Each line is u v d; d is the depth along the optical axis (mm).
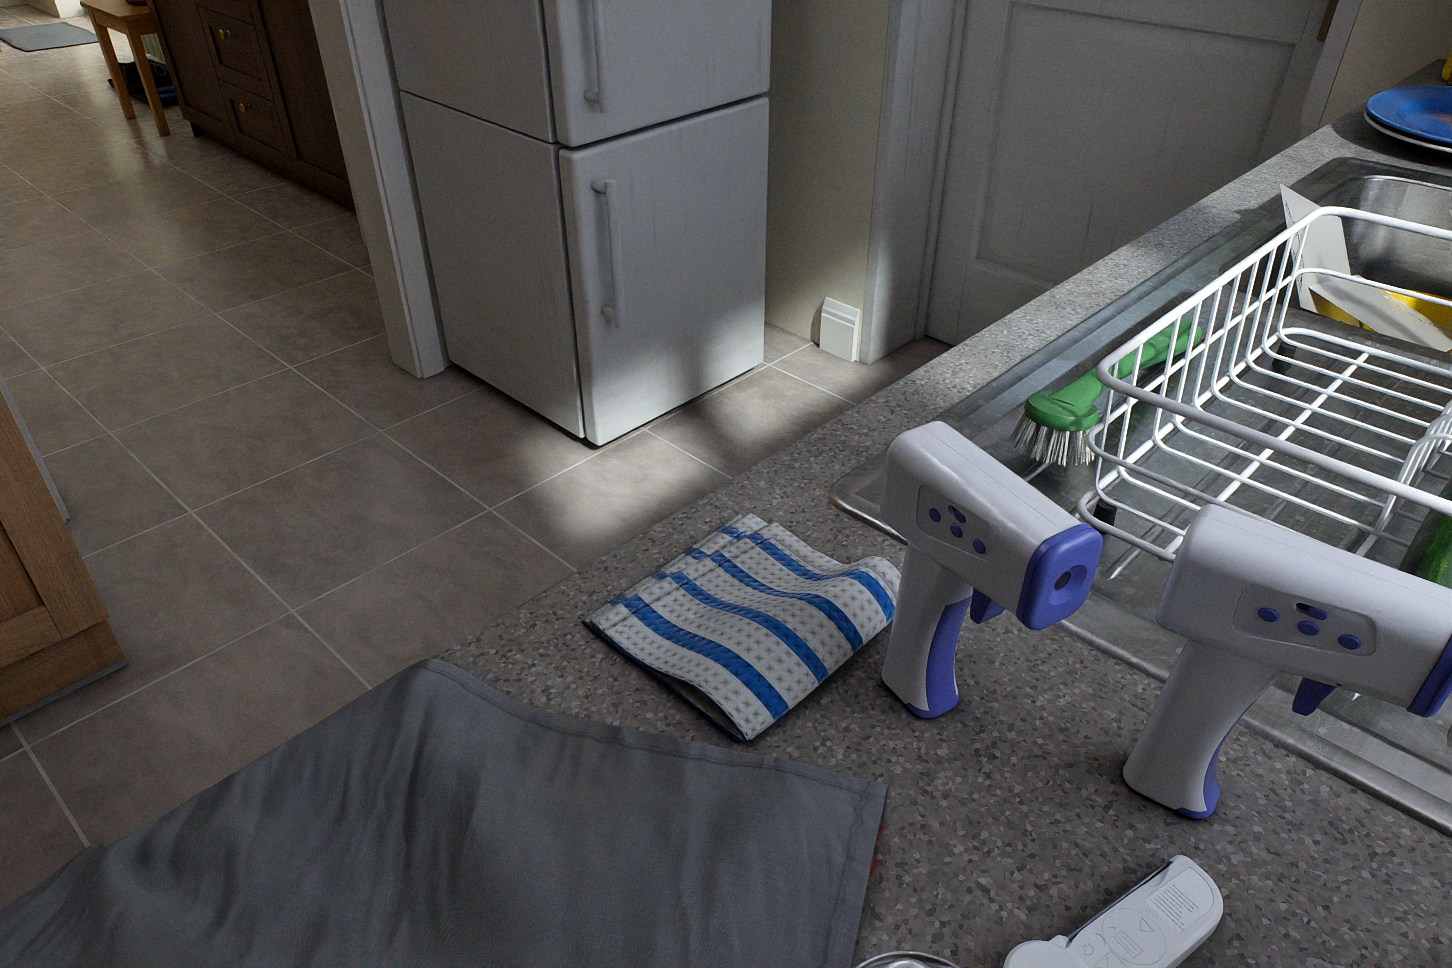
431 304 2549
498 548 2070
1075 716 522
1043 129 2334
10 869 1485
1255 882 447
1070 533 401
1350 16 1648
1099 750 504
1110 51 2160
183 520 2145
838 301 2668
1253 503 676
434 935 422
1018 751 503
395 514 2162
